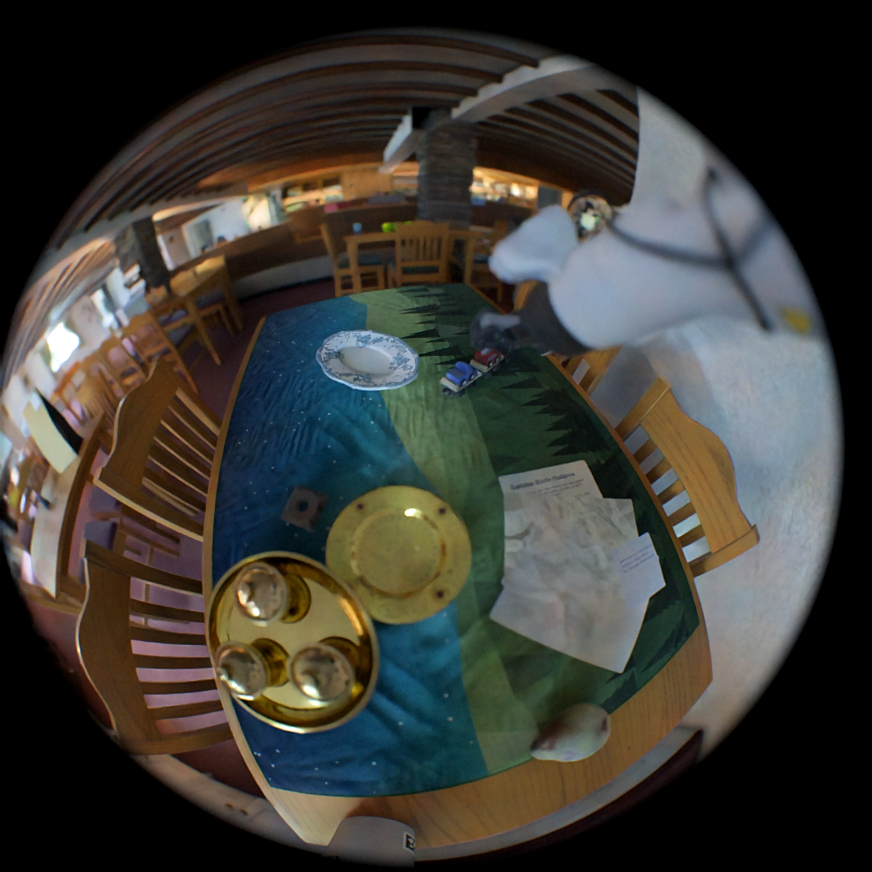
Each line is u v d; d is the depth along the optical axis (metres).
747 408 0.274
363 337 0.483
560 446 0.349
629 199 2.437
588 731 0.089
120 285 3.031
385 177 4.138
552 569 0.246
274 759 0.097
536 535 0.272
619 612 0.204
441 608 0.221
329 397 0.406
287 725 0.122
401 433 0.362
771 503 0.186
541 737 0.113
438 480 0.319
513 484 0.314
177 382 0.444
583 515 0.283
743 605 0.194
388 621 0.213
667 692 0.110
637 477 0.314
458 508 0.297
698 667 0.110
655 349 0.581
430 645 0.208
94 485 0.563
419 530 0.280
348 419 0.377
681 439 0.290
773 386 0.168
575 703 0.147
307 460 0.335
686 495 0.525
